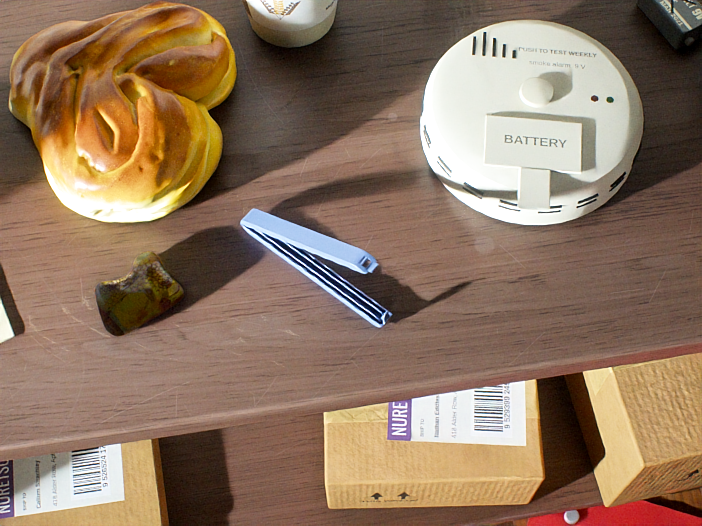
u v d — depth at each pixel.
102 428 0.572
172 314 0.601
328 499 1.114
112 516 1.103
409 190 0.633
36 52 0.629
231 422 0.585
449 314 0.598
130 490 1.115
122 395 0.580
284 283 0.608
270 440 1.187
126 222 0.627
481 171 0.598
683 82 0.665
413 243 0.618
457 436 1.072
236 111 0.660
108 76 0.614
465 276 0.608
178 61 0.619
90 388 0.582
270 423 1.196
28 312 0.602
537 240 0.618
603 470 1.125
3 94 0.668
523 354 0.587
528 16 0.689
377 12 0.692
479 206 0.617
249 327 0.596
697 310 0.597
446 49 0.678
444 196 0.631
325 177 0.638
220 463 1.177
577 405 1.178
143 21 0.642
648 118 0.654
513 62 0.628
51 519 1.102
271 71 0.672
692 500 1.351
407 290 0.605
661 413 1.018
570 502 1.152
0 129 0.657
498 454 1.064
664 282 0.605
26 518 1.103
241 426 1.195
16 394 0.581
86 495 1.113
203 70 0.624
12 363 0.589
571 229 0.621
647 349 0.588
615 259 0.612
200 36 0.641
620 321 0.595
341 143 0.648
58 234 0.624
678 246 0.615
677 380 1.032
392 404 1.088
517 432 1.073
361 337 0.593
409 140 0.649
